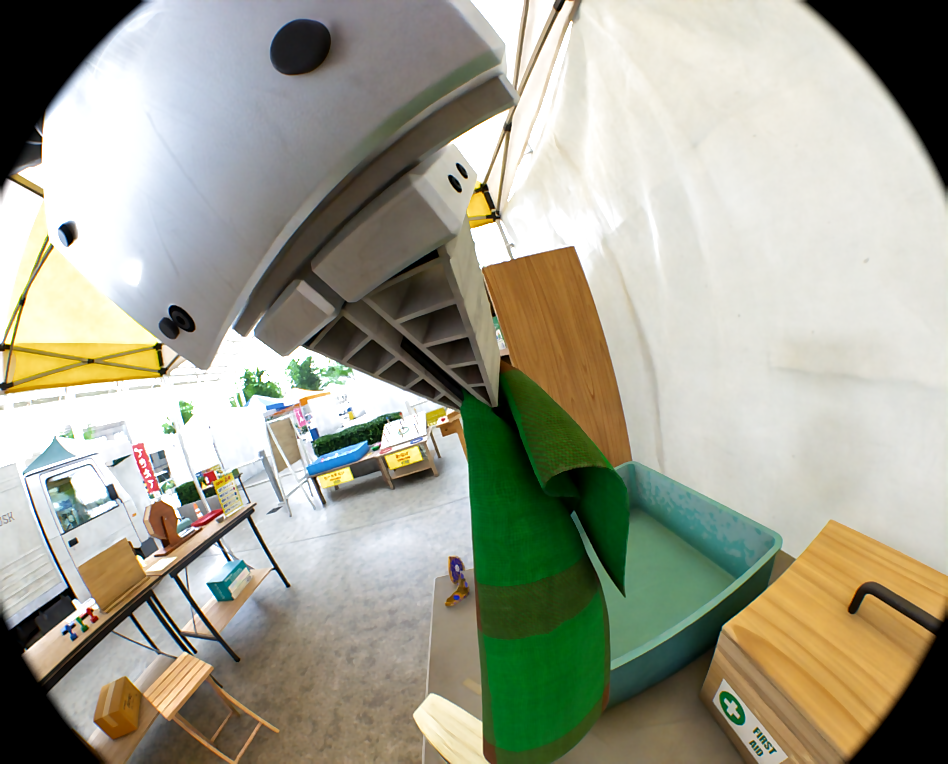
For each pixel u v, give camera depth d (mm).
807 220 213
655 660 200
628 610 343
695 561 365
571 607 82
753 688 93
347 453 3540
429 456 3391
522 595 76
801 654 75
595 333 838
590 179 739
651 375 895
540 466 69
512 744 65
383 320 67
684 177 426
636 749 142
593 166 688
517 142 1032
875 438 182
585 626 85
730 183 328
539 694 70
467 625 430
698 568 348
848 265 175
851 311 195
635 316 854
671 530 458
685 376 705
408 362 72
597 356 846
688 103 293
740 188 311
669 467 888
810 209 199
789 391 371
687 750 111
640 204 611
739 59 141
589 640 85
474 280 65
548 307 821
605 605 105
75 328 728
